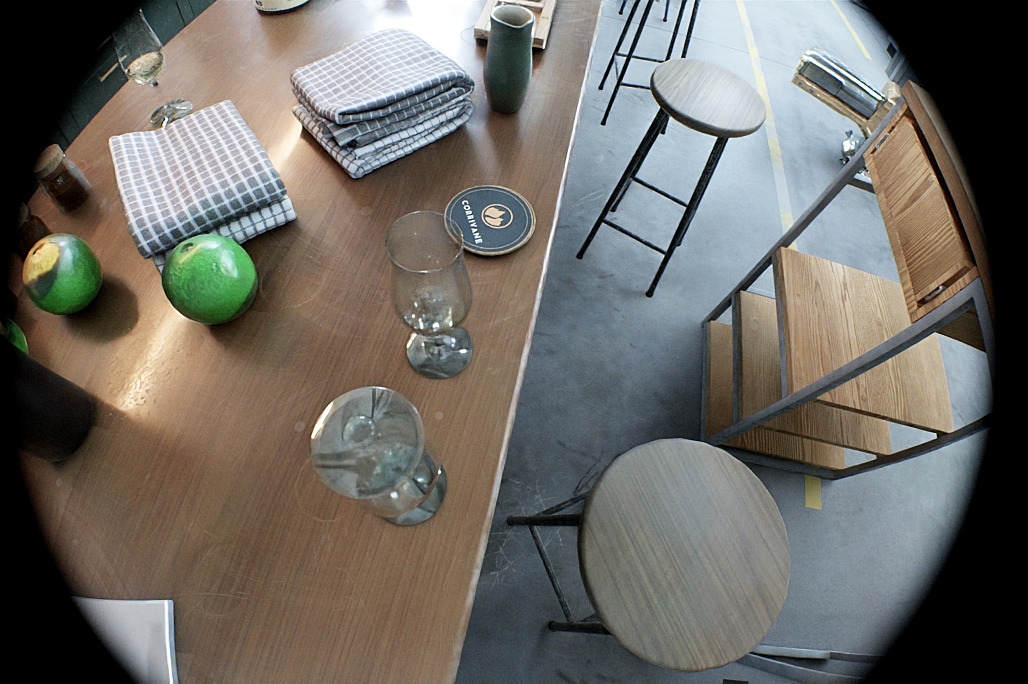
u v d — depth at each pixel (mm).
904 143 682
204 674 263
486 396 370
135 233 343
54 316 375
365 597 298
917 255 630
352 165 456
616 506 595
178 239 362
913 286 631
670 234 1715
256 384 362
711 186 1860
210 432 341
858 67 2598
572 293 1560
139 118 508
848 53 2682
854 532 1237
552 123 534
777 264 1104
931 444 945
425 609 297
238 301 354
